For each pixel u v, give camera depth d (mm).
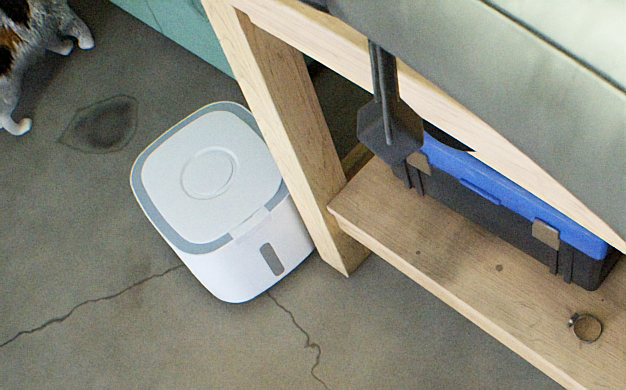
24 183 1631
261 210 1342
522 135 207
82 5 1793
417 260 1277
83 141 1659
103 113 1681
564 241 1147
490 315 1247
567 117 186
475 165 1125
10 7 1464
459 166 1145
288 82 1034
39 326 1523
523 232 1206
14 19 1474
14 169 1644
